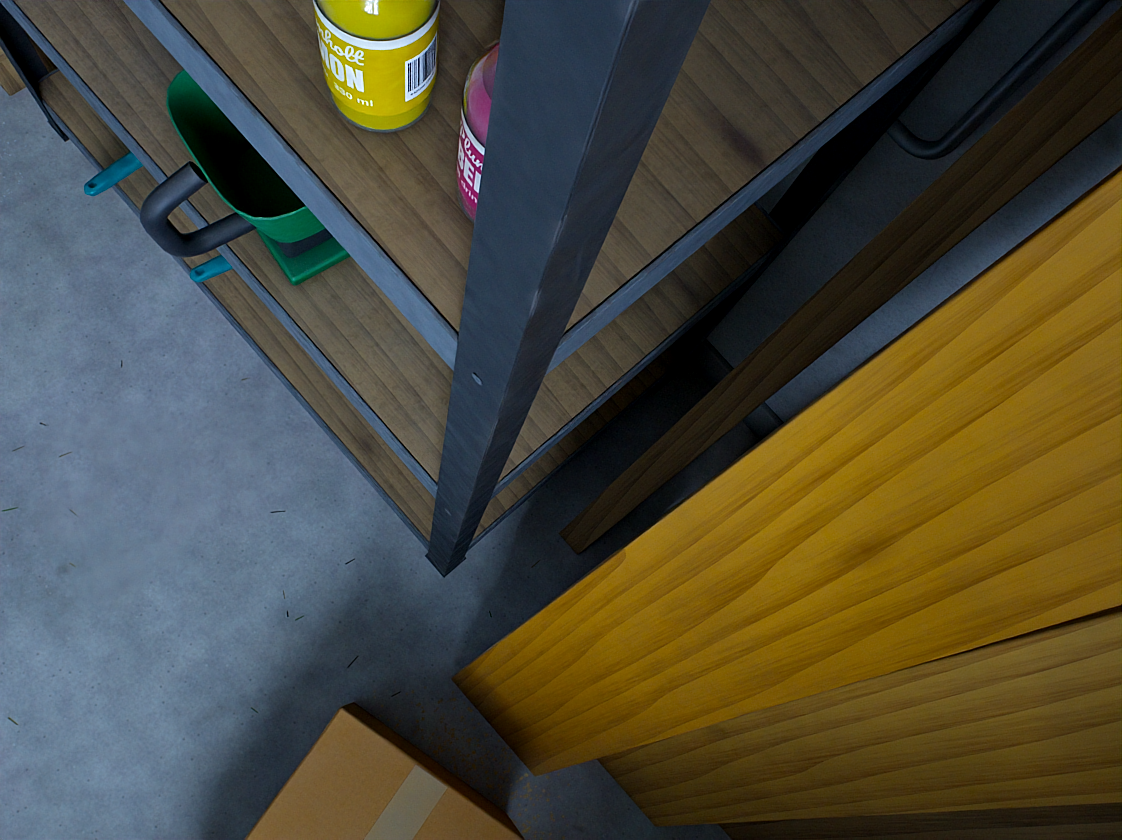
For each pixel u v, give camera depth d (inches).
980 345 19.53
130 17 40.85
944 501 22.51
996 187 25.99
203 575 55.89
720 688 34.82
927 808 34.18
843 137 36.29
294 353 55.72
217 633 55.25
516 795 55.50
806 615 28.75
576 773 56.26
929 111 35.15
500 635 57.49
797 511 26.36
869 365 21.79
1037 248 17.58
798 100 24.13
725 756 43.55
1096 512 19.84
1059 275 17.58
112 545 55.56
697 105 23.68
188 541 56.21
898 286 30.20
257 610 55.86
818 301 32.94
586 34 9.64
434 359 39.22
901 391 21.57
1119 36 21.81
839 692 33.86
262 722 54.48
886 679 31.44
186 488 56.90
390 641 56.51
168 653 54.63
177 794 52.99
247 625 55.58
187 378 58.43
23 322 57.82
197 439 57.66
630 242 22.55
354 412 55.41
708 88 23.84
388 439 39.02
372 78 20.10
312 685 55.32
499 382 20.46
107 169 54.35
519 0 10.17
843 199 41.87
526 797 55.55
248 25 22.46
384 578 57.31
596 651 40.33
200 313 59.48
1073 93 23.21
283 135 21.93
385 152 22.20
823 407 23.50
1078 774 27.53
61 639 54.00
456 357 21.84
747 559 29.22
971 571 23.16
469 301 18.36
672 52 10.67
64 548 55.15
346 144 22.10
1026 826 35.10
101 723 53.29
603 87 10.04
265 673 55.11
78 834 51.85
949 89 33.84
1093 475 19.41
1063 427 19.27
